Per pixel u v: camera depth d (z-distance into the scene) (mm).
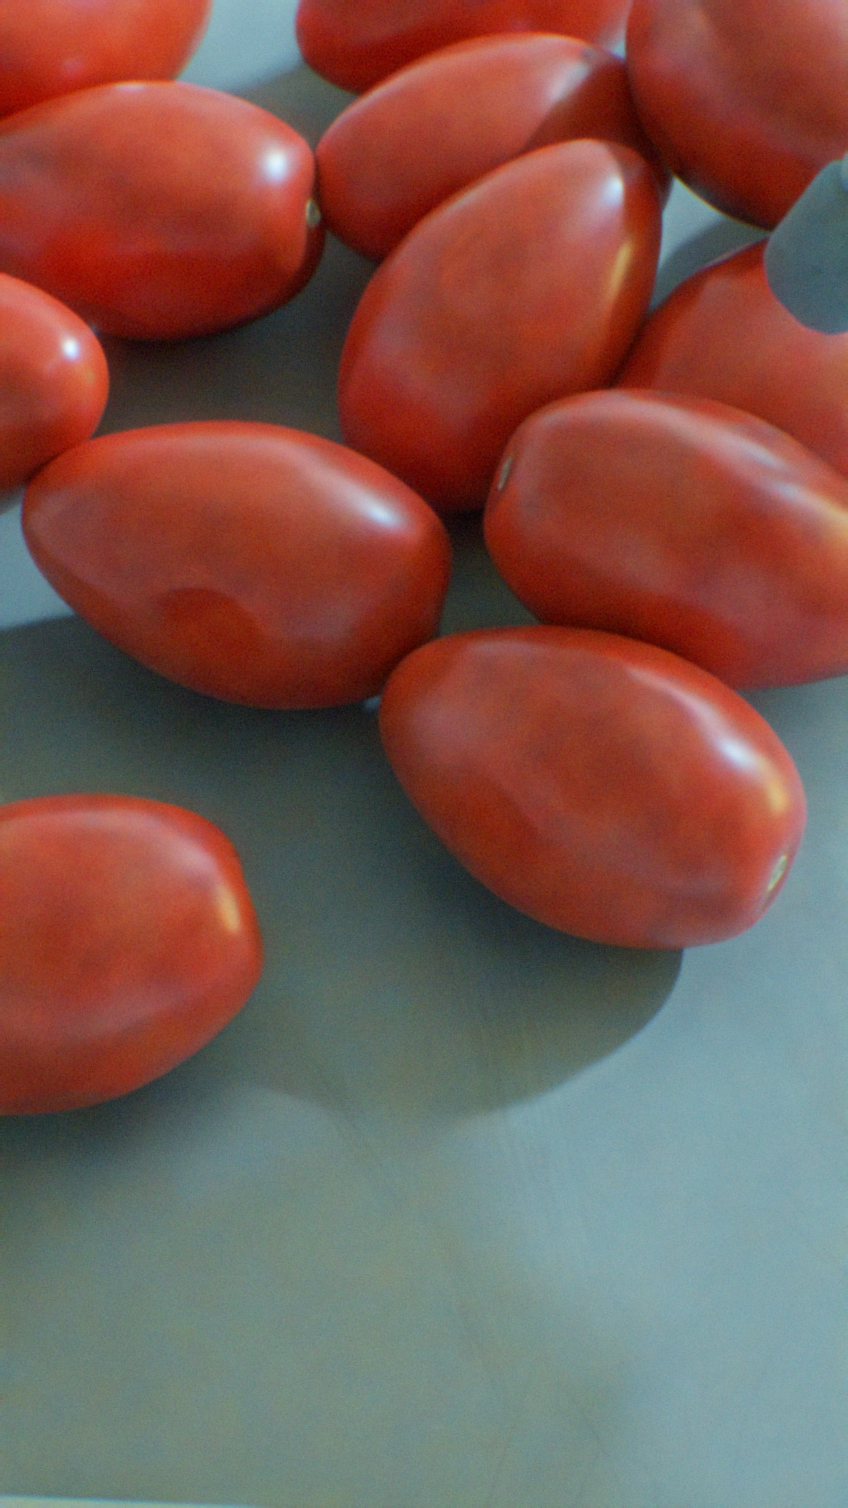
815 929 541
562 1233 503
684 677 515
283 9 684
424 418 566
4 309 547
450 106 596
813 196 498
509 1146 512
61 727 562
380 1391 485
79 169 589
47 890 481
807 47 568
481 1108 517
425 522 545
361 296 631
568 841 506
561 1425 483
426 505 552
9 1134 510
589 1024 527
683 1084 521
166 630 540
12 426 544
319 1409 483
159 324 599
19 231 597
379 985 531
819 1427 484
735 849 504
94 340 553
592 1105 518
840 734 567
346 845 548
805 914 543
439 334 563
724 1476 479
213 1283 495
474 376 563
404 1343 490
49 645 573
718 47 575
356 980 531
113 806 495
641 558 522
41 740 560
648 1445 481
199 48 675
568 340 565
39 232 594
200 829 497
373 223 598
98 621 549
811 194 499
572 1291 497
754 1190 509
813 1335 494
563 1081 520
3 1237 499
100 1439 479
